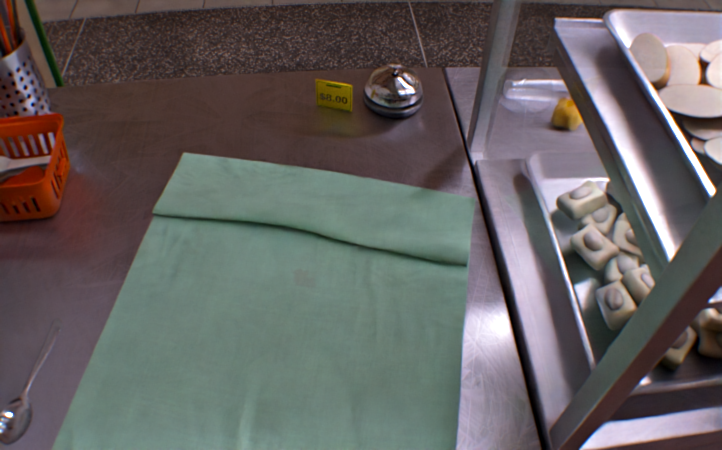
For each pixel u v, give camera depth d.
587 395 0.482
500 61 0.715
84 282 0.684
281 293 0.682
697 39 0.540
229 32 2.479
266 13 2.573
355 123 0.861
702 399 0.593
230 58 2.365
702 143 0.446
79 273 0.692
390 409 0.601
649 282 0.628
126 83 0.911
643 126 0.470
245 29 2.494
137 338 0.641
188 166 0.801
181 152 0.819
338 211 0.745
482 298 0.686
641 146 0.455
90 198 0.764
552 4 2.700
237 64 2.341
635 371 0.422
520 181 0.780
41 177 0.730
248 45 2.421
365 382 0.619
